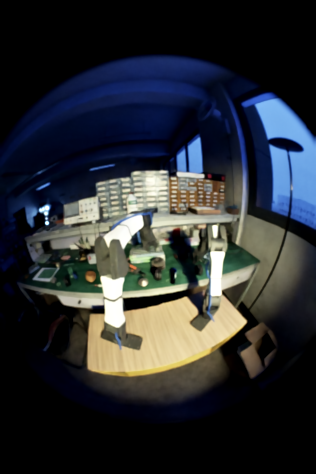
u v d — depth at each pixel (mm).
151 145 3166
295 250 460
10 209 2138
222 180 1040
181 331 425
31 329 510
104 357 277
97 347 317
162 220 930
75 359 503
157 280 721
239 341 700
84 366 460
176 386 392
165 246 1165
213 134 1038
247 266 749
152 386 403
